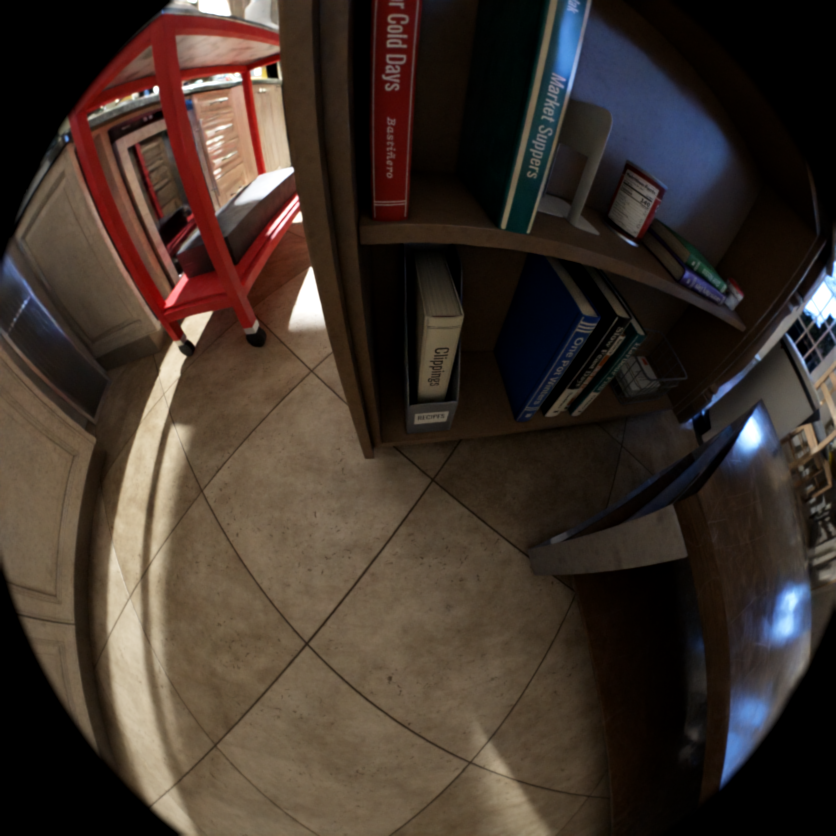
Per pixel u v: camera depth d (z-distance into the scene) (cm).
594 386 48.3
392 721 34.4
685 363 57.2
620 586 35.6
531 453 65.5
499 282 47.4
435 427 51.6
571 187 30.6
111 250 32.5
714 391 58.3
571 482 62.4
